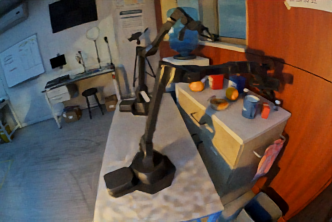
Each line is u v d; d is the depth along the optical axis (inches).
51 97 76.75
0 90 69.44
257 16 24.90
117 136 31.80
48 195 41.25
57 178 49.62
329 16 9.31
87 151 65.22
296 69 20.49
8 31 54.19
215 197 17.55
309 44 15.78
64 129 83.90
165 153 26.32
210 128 29.14
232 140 22.58
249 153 23.46
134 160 21.27
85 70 88.81
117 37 92.44
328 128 15.27
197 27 21.29
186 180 20.82
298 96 21.55
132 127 34.39
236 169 24.66
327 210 6.64
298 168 22.81
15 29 56.92
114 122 36.97
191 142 28.18
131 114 39.75
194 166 23.02
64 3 65.16
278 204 28.39
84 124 87.38
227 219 33.50
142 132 32.40
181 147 27.28
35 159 58.84
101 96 109.05
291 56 20.72
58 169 54.24
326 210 6.90
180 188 19.69
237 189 32.15
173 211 16.57
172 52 82.65
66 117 88.86
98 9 77.77
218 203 16.65
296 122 23.04
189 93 35.32
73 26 76.89
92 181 49.78
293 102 23.09
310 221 8.89
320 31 12.45
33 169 52.41
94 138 74.06
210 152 31.32
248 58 32.79
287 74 23.02
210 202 17.01
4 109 77.21
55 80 75.65
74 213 36.67
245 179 30.40
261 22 24.64
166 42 87.47
